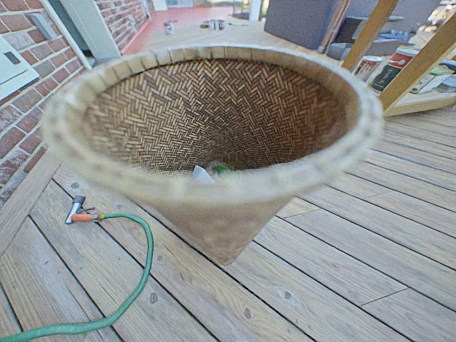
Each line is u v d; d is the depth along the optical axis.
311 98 0.249
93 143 0.171
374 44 1.860
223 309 0.411
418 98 0.801
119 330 0.386
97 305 0.419
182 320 0.398
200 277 0.458
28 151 0.749
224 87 0.360
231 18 5.125
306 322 0.394
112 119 0.231
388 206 0.605
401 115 1.051
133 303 0.420
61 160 0.091
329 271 0.466
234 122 0.440
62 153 0.095
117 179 0.084
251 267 0.474
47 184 0.688
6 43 0.734
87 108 0.184
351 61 0.889
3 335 0.382
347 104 0.166
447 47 0.560
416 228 0.549
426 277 0.455
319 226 0.556
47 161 0.781
